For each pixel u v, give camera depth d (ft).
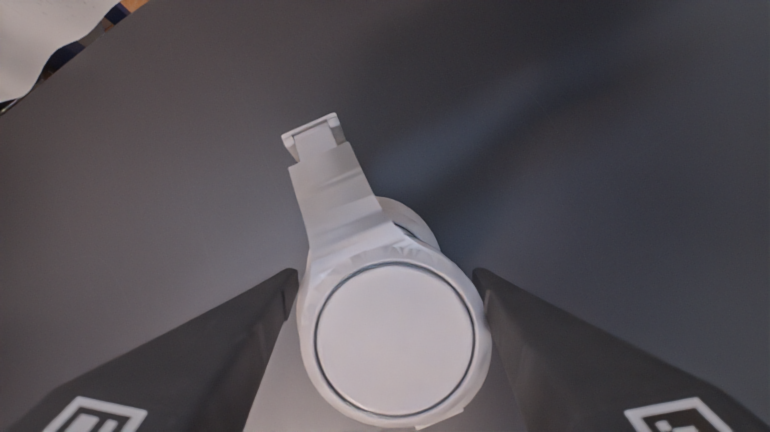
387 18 0.887
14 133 0.876
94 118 0.875
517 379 0.324
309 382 0.819
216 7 0.896
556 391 0.245
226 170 0.859
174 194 0.856
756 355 0.808
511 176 0.854
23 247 0.848
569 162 0.856
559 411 0.232
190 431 0.206
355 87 0.873
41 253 0.846
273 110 0.870
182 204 0.854
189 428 0.207
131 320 0.832
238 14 0.893
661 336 0.818
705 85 0.872
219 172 0.859
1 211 0.857
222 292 0.837
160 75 0.882
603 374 0.247
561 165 0.855
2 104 1.329
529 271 0.836
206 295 0.837
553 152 0.858
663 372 0.236
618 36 0.883
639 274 0.832
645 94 0.870
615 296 0.829
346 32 0.885
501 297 0.409
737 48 0.882
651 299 0.827
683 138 0.860
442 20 0.886
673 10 0.892
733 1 0.896
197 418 0.218
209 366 0.272
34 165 0.867
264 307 0.390
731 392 0.801
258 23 0.890
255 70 0.879
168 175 0.860
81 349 0.825
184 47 0.887
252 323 0.352
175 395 0.229
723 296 0.823
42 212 0.856
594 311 0.827
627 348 0.278
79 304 0.835
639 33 0.885
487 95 0.869
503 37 0.882
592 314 0.826
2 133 0.877
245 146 0.864
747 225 0.839
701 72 0.876
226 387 0.267
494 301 0.416
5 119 0.880
